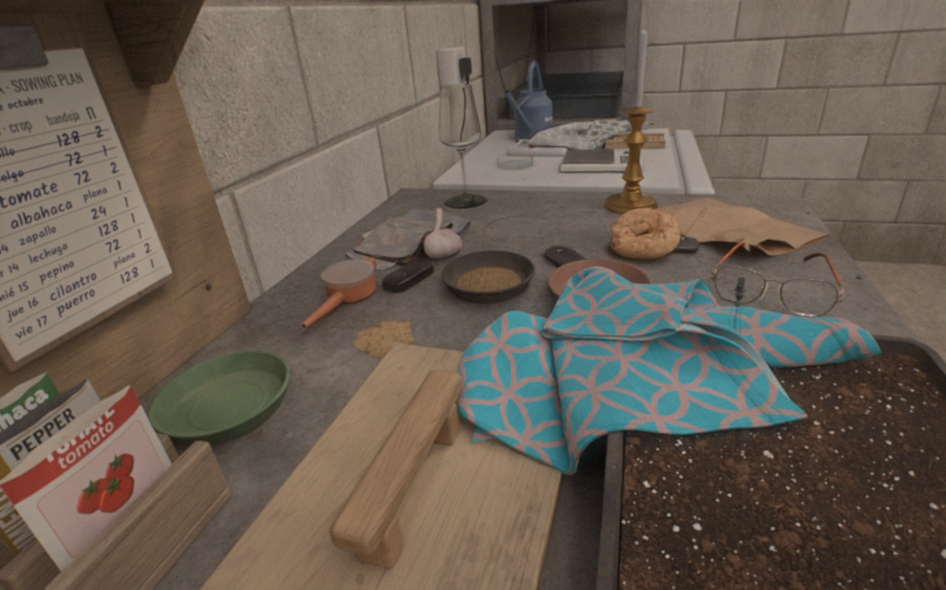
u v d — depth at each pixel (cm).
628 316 42.9
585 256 70.7
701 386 38.1
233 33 60.1
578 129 139.5
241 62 61.6
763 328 40.4
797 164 231.7
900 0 195.6
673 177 103.1
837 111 218.0
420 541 32.1
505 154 129.2
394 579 30.1
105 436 30.0
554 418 40.0
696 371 39.5
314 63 75.6
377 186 96.8
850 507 28.8
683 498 29.9
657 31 221.7
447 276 65.1
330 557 31.6
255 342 56.6
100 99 42.1
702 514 28.9
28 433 29.2
